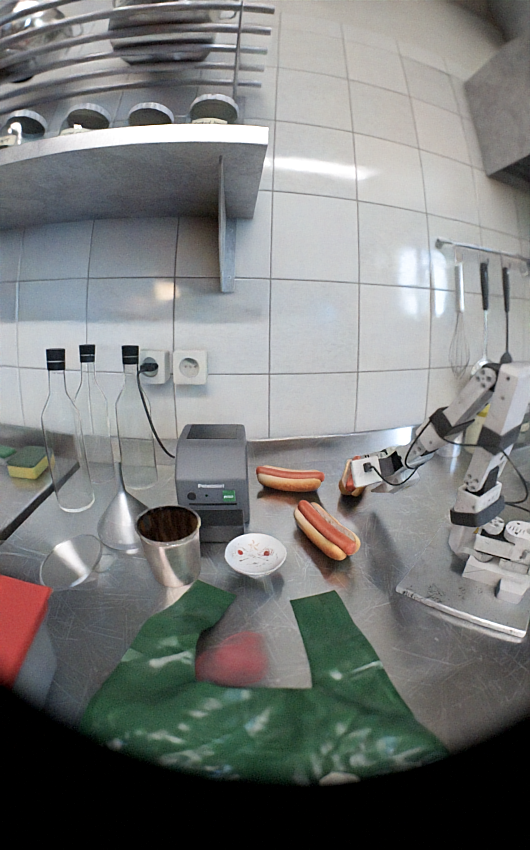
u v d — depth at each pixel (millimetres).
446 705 94
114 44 374
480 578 223
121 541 296
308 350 629
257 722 96
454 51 718
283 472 503
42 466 435
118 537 297
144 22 338
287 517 412
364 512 419
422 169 677
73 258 531
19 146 259
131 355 462
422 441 331
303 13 611
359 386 652
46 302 521
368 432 643
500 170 665
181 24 357
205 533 338
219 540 341
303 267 623
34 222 484
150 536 286
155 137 299
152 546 241
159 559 242
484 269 641
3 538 241
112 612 189
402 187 665
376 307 655
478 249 666
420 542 328
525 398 243
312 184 623
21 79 374
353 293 645
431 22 702
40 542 255
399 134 663
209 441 424
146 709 86
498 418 239
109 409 554
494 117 627
